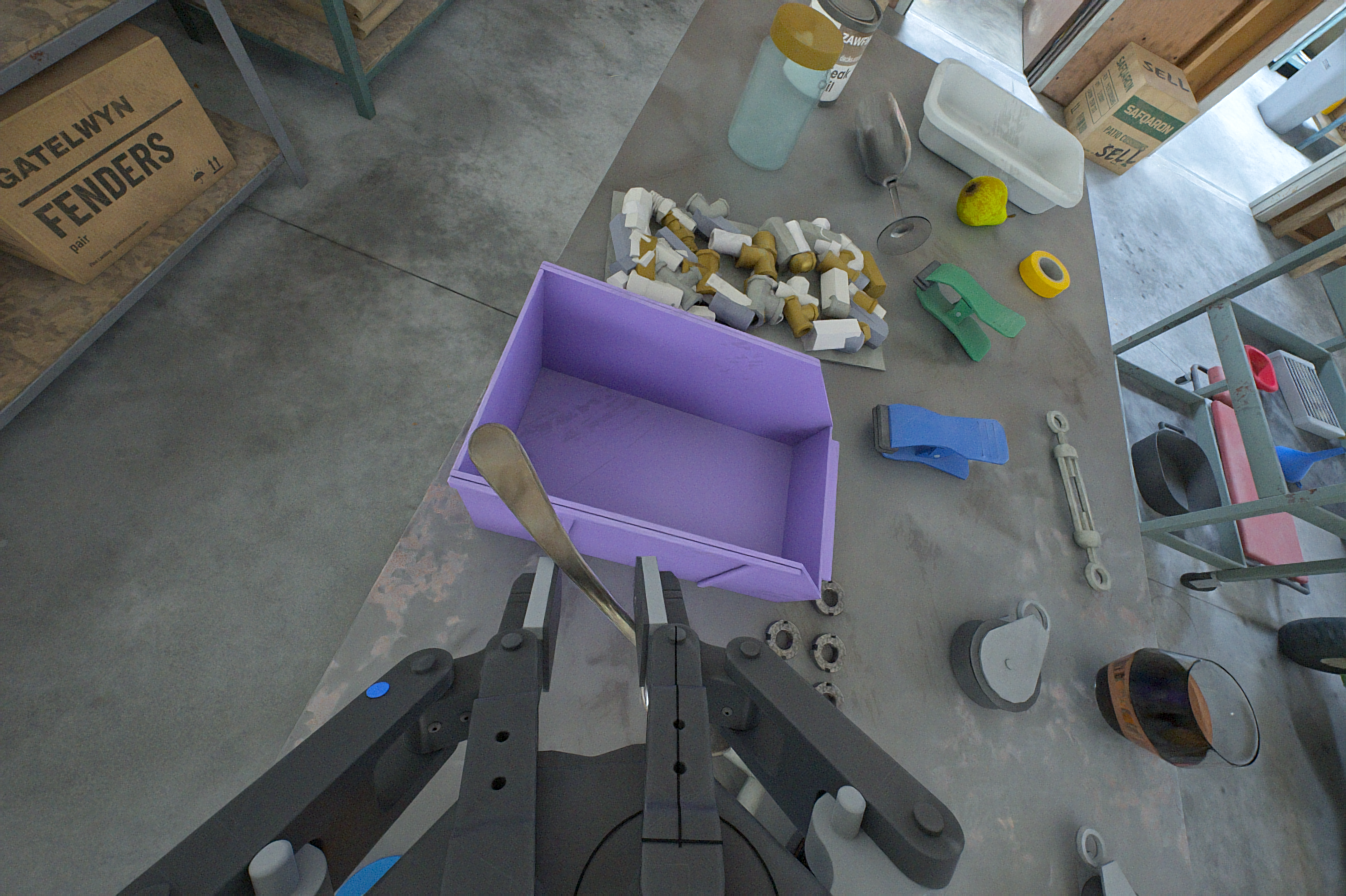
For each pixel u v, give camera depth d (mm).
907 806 88
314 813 81
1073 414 570
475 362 1267
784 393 361
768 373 342
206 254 1173
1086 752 410
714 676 120
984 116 748
